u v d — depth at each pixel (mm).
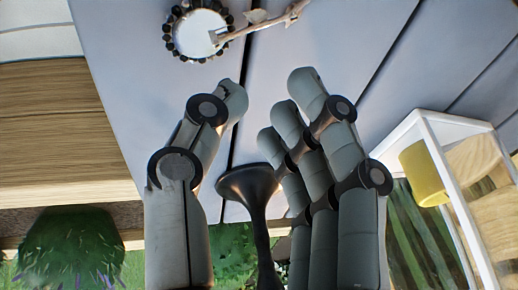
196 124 101
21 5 540
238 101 113
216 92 112
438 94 259
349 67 216
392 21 182
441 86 249
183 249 81
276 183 348
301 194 131
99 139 622
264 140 139
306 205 129
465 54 215
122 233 933
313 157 117
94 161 597
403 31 196
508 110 298
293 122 121
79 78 683
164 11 154
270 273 306
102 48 166
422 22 184
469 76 240
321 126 106
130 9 148
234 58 193
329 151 103
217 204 405
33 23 594
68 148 598
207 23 155
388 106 266
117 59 176
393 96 254
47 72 673
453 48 208
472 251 220
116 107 213
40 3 556
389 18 179
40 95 640
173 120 238
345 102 105
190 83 206
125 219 869
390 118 284
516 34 202
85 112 651
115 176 593
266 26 162
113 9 146
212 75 203
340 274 85
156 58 181
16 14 555
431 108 278
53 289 640
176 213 84
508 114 306
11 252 847
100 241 699
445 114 285
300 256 120
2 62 658
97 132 628
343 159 98
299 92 107
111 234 746
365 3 168
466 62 224
